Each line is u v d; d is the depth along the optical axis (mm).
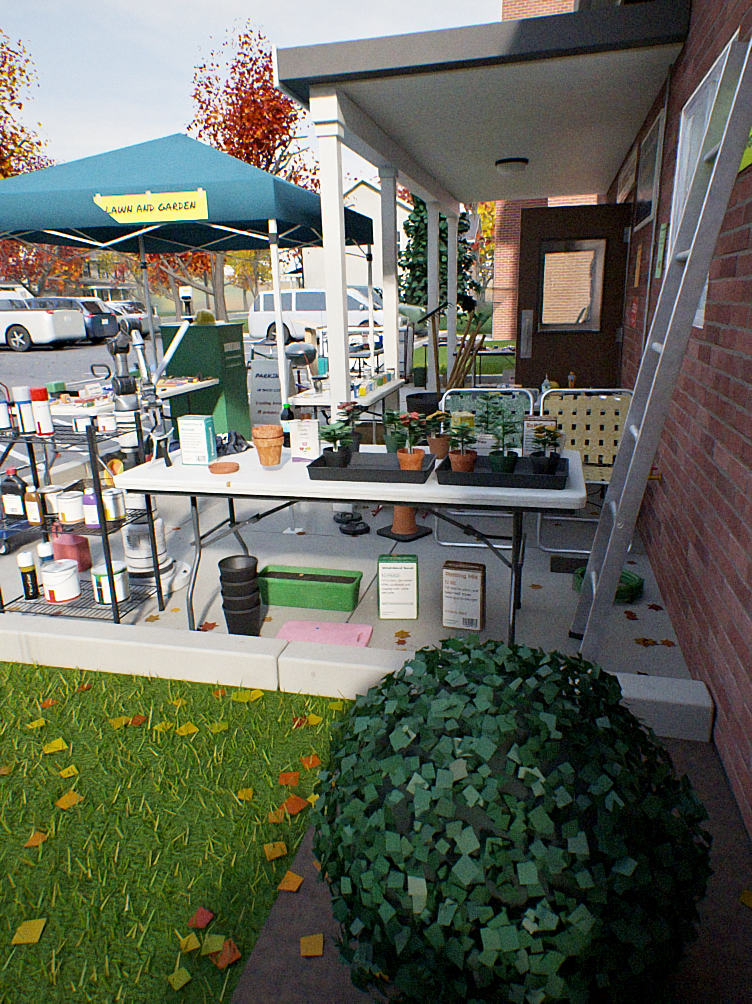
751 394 1980
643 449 2244
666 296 2445
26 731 2402
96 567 3086
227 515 4705
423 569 3681
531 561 3753
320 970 1521
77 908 1699
